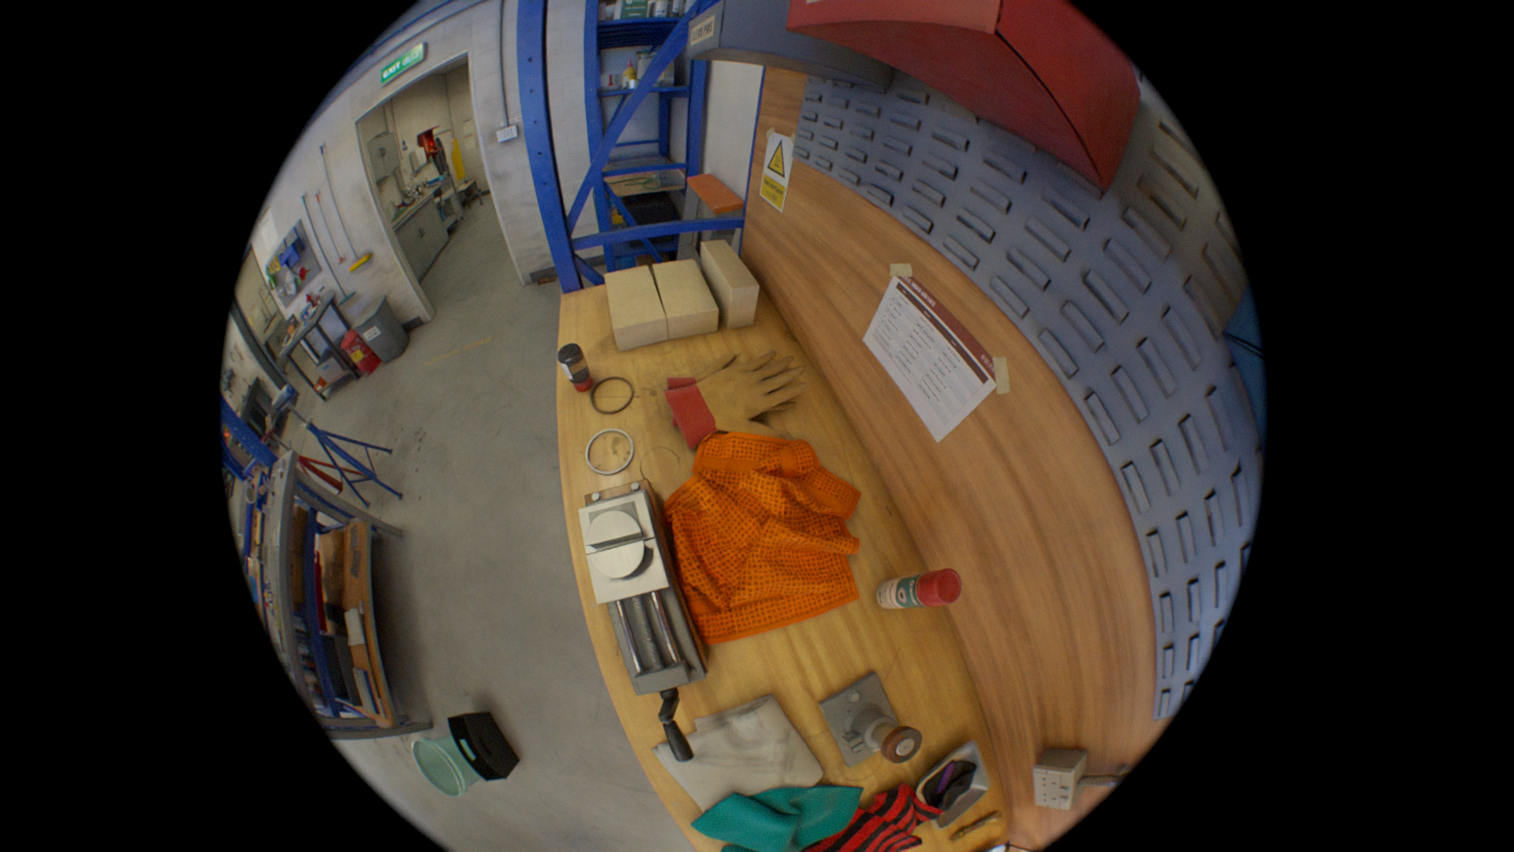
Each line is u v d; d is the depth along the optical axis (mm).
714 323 667
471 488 1210
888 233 363
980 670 307
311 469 558
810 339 647
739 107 721
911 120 228
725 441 531
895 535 476
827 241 494
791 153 486
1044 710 162
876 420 507
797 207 540
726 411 539
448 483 1190
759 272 791
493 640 853
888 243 370
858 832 147
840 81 279
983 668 301
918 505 443
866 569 441
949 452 367
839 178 391
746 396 551
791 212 565
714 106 874
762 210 672
